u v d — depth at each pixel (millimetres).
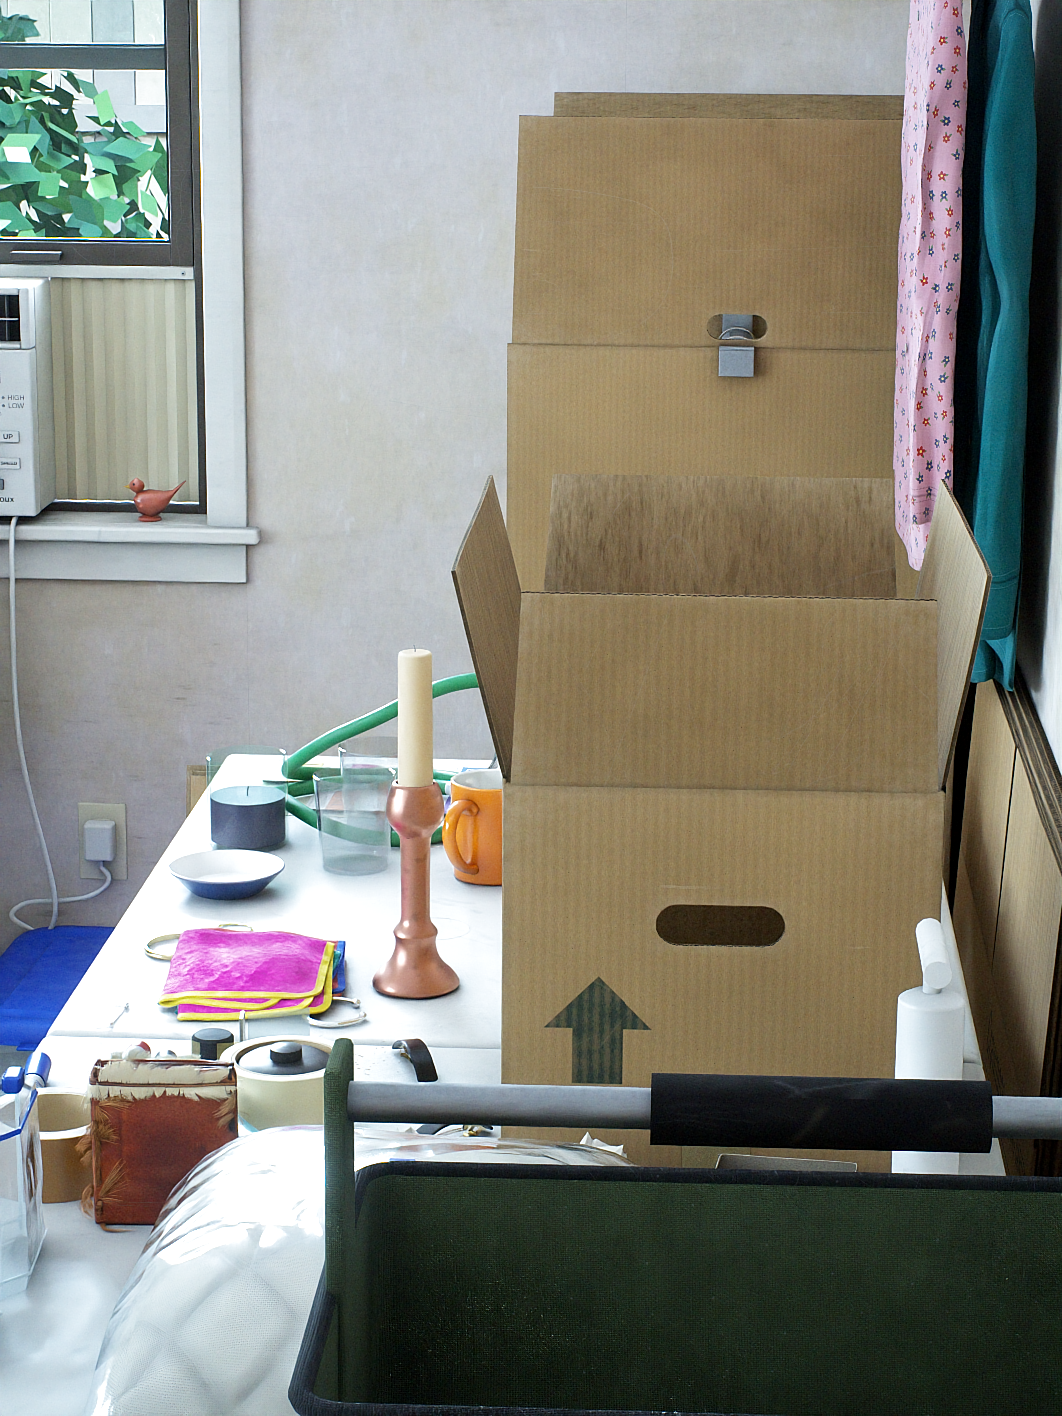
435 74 4140
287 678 4349
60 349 4368
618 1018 2162
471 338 4219
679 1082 1186
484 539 2315
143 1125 2110
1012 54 2882
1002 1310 1324
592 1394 1343
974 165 3224
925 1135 1177
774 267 3504
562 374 3559
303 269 4213
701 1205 1320
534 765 2117
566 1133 2184
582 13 4108
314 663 4341
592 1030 2165
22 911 4457
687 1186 1318
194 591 4329
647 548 2511
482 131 4153
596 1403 1344
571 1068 2173
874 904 2133
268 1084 2256
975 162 3224
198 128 4263
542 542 3608
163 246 4313
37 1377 1902
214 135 4167
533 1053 2171
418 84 4144
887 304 3511
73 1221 2137
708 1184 1318
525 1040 2169
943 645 2246
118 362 4364
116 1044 2485
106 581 4334
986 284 2939
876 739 2093
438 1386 1346
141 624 4345
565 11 4109
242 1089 2266
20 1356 1931
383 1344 1339
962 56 2895
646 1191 1320
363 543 4296
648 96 4098
